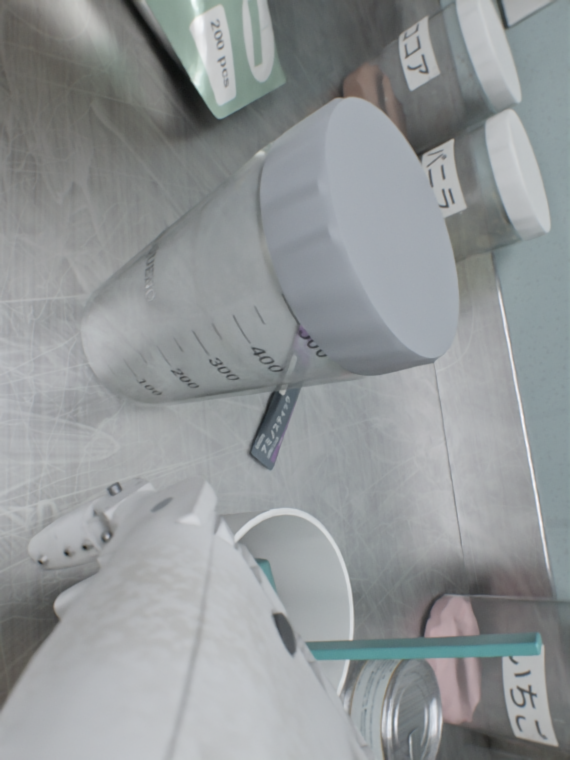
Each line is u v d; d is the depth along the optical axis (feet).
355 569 1.120
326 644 0.615
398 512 1.320
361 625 1.097
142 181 0.856
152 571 0.178
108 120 0.823
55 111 0.747
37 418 0.641
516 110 1.606
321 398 1.146
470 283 1.635
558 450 1.459
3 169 0.667
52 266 0.697
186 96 0.986
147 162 0.873
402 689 1.005
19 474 0.610
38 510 0.619
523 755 1.419
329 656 0.590
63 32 0.784
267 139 1.182
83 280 0.731
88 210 0.760
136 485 0.349
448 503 1.578
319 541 0.709
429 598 1.363
